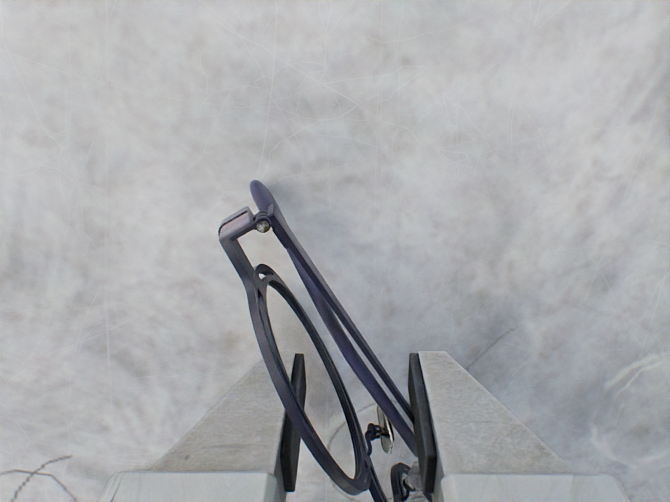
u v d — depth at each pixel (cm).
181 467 8.1
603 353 13.7
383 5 9.6
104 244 10.8
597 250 12.3
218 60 9.6
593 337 13.4
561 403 14.2
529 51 10.2
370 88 10.1
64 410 12.3
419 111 10.5
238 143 10.3
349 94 10.1
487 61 10.2
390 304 12.2
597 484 7.3
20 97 9.4
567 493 7.2
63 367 11.8
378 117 10.4
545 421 14.4
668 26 10.4
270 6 9.3
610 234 12.2
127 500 7.3
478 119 10.7
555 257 12.3
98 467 13.1
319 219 11.1
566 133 11.0
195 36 9.4
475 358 13.2
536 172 11.3
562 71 10.5
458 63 10.2
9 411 12.1
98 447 12.9
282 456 8.6
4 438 12.4
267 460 8.2
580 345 13.5
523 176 11.3
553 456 8.1
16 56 9.2
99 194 10.3
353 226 11.3
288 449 8.7
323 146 10.5
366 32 9.7
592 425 14.7
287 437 9.0
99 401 12.3
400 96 10.3
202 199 10.6
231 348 12.2
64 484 13.2
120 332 11.6
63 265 10.8
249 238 11.1
